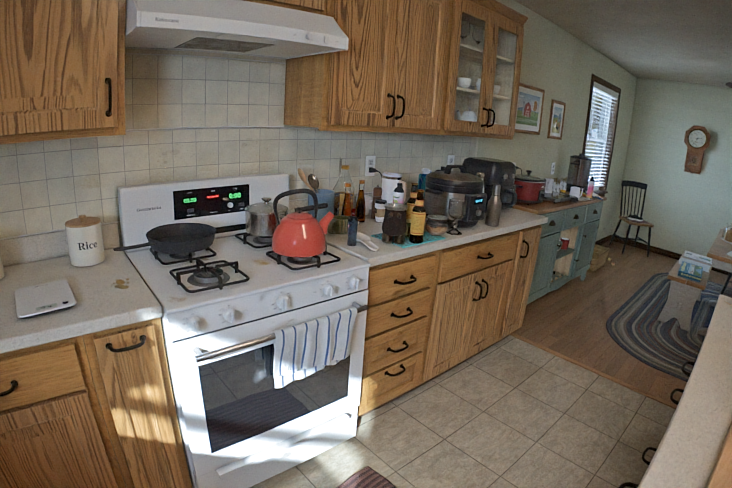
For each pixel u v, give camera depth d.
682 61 3.482
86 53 1.040
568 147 3.949
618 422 1.984
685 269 3.001
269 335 1.293
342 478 1.651
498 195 2.167
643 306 3.478
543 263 3.144
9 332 0.879
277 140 1.896
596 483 1.591
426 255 1.879
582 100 3.927
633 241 5.506
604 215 5.301
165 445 1.248
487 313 2.387
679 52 3.180
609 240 5.733
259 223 1.658
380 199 2.145
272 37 1.273
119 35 1.097
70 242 1.298
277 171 1.944
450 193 2.042
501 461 1.760
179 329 1.150
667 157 4.934
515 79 2.452
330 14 1.544
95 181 1.431
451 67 2.046
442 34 1.938
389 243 1.798
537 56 3.147
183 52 1.509
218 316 1.224
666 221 5.094
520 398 2.220
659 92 4.831
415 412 2.098
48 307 0.992
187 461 1.361
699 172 4.619
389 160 2.387
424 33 1.863
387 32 1.725
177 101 1.550
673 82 4.650
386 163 2.378
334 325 1.459
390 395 1.983
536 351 2.719
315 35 1.369
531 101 3.229
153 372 1.162
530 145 3.416
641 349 2.728
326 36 1.391
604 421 2.000
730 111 4.155
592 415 2.055
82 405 1.034
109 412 1.114
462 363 2.563
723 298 1.360
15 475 0.928
